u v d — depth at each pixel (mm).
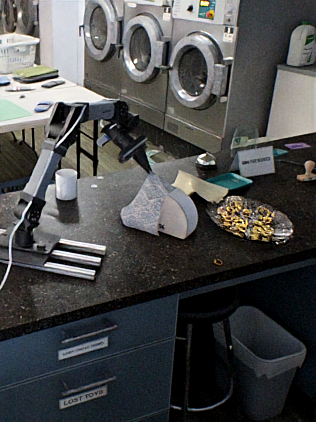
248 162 1993
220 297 1750
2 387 1400
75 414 1534
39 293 1409
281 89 3706
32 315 1327
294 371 1977
